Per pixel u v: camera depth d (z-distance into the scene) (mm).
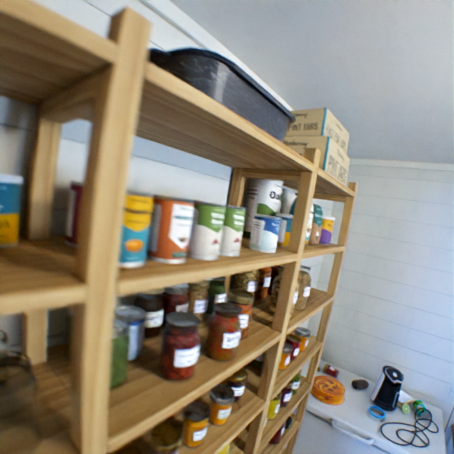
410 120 1040
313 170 753
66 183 518
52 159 444
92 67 274
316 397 1492
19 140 436
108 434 361
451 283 1513
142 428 395
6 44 230
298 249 777
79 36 227
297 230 780
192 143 622
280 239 872
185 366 507
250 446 865
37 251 379
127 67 274
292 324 879
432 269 1582
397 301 1708
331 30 610
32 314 462
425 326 1595
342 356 1924
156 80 304
